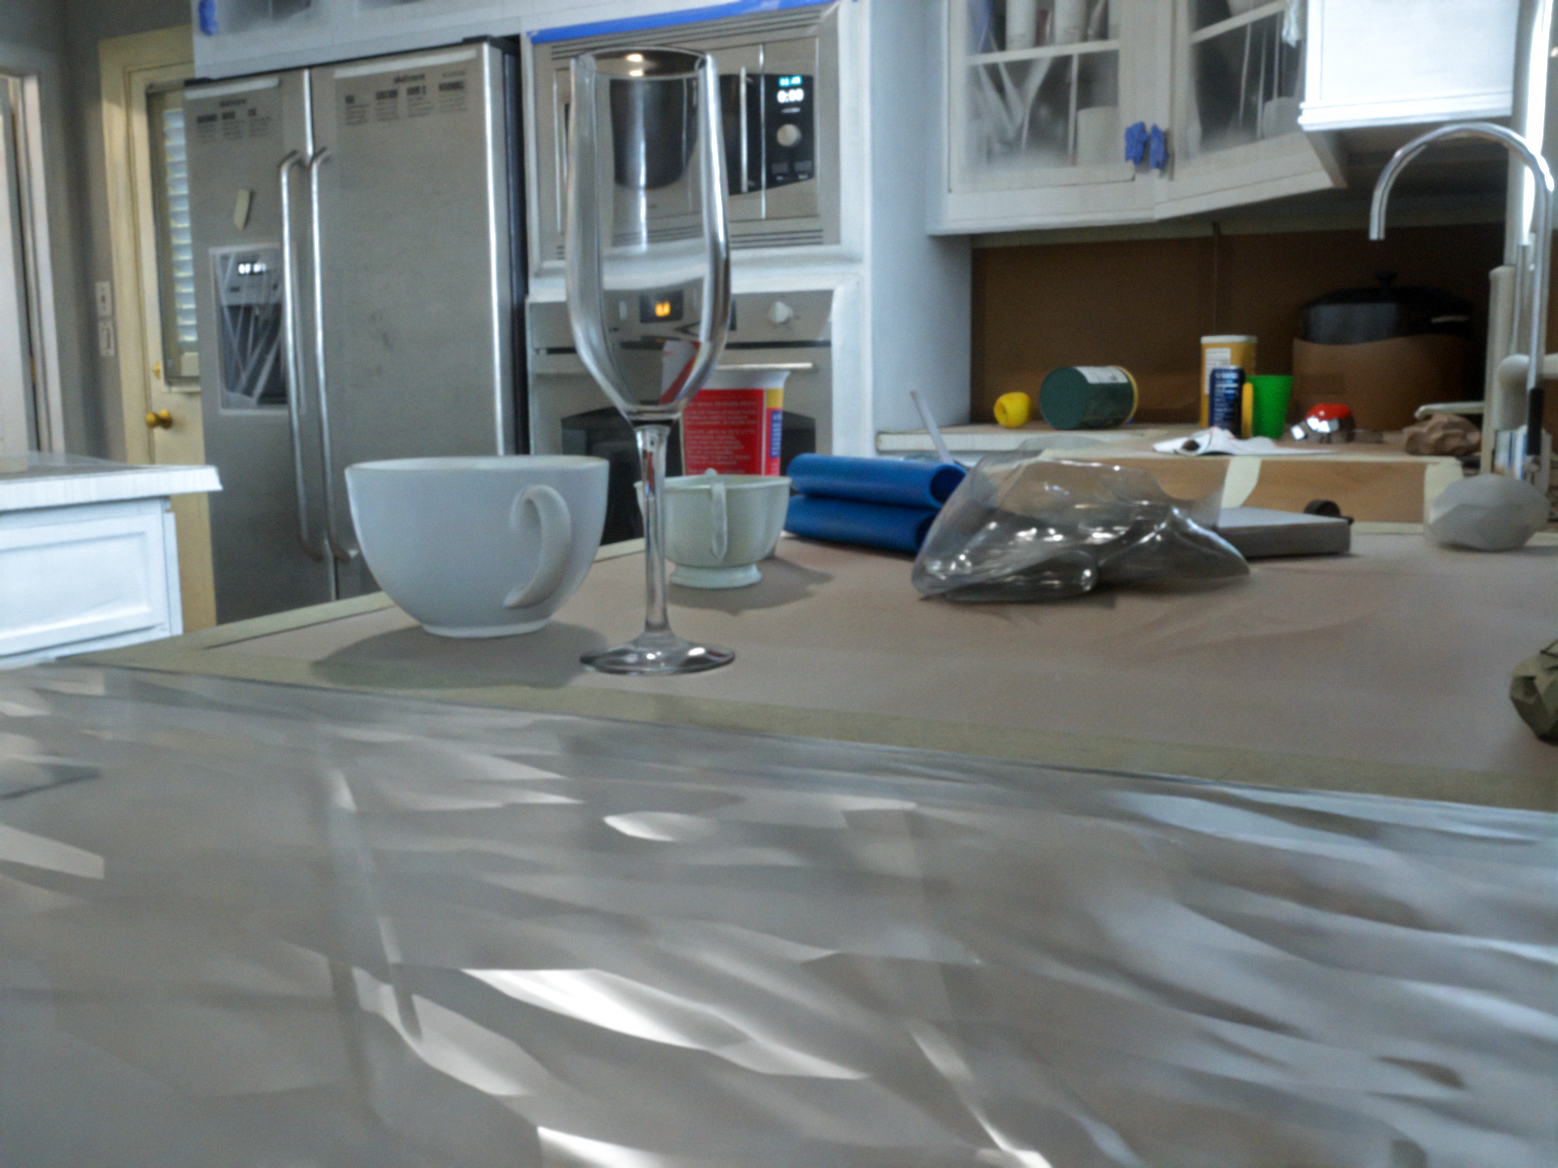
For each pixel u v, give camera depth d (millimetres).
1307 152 2412
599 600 678
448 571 554
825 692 470
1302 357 2749
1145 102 2826
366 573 3300
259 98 3254
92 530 1802
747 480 762
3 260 4556
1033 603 651
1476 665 498
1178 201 2761
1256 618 603
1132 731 412
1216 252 3108
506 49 3038
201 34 3435
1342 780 357
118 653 552
